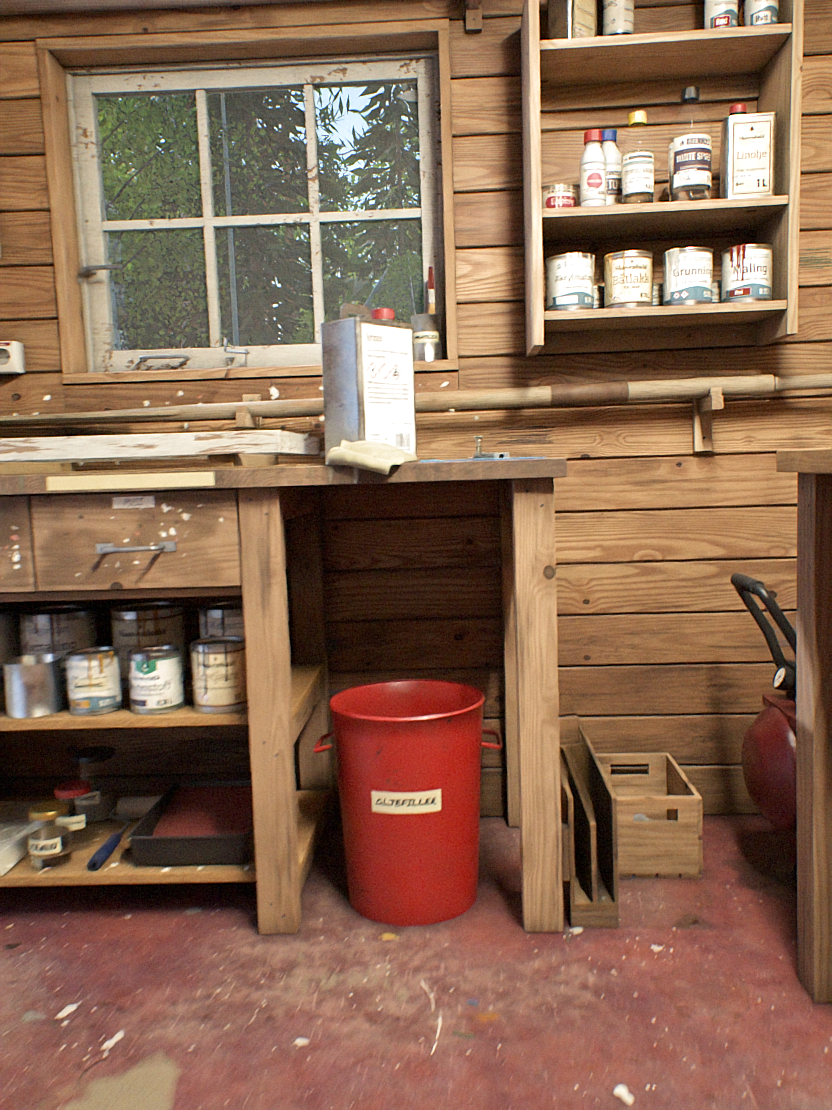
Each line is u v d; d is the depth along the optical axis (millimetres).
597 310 1953
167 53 2184
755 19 1910
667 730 2244
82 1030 1481
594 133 1945
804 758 1488
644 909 1804
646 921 1758
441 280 2251
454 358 2176
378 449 1683
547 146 2129
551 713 1689
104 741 2311
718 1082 1311
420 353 2195
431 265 2266
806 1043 1392
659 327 2135
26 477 1660
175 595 1723
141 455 1671
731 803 2255
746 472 2177
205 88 2253
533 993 1535
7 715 1823
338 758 1818
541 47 1909
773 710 1882
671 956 1635
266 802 1730
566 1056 1374
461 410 2204
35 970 1664
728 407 2165
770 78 2009
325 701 2214
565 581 2221
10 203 2197
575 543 2212
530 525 1658
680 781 2062
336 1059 1384
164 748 2306
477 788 1821
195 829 1959
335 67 2233
